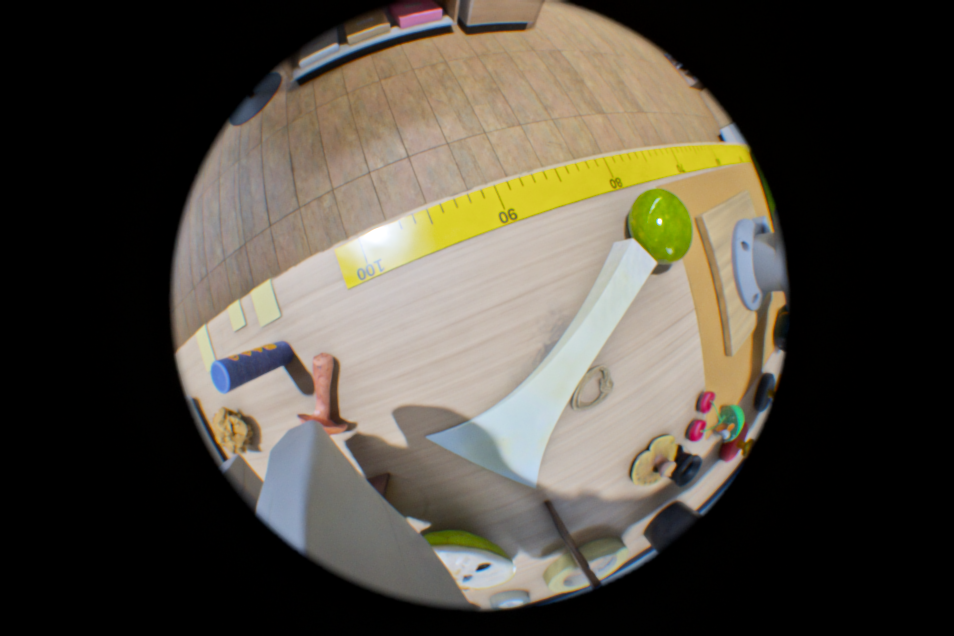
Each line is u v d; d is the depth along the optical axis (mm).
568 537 153
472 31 1033
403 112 1047
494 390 200
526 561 210
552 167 202
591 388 210
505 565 160
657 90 1217
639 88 1196
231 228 954
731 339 217
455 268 195
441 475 197
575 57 1141
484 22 960
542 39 1116
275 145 970
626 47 1193
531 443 200
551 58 1124
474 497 201
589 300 200
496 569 159
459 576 155
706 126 1281
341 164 1023
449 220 193
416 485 195
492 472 202
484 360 199
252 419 176
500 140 1101
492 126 1096
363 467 189
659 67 1231
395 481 193
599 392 211
